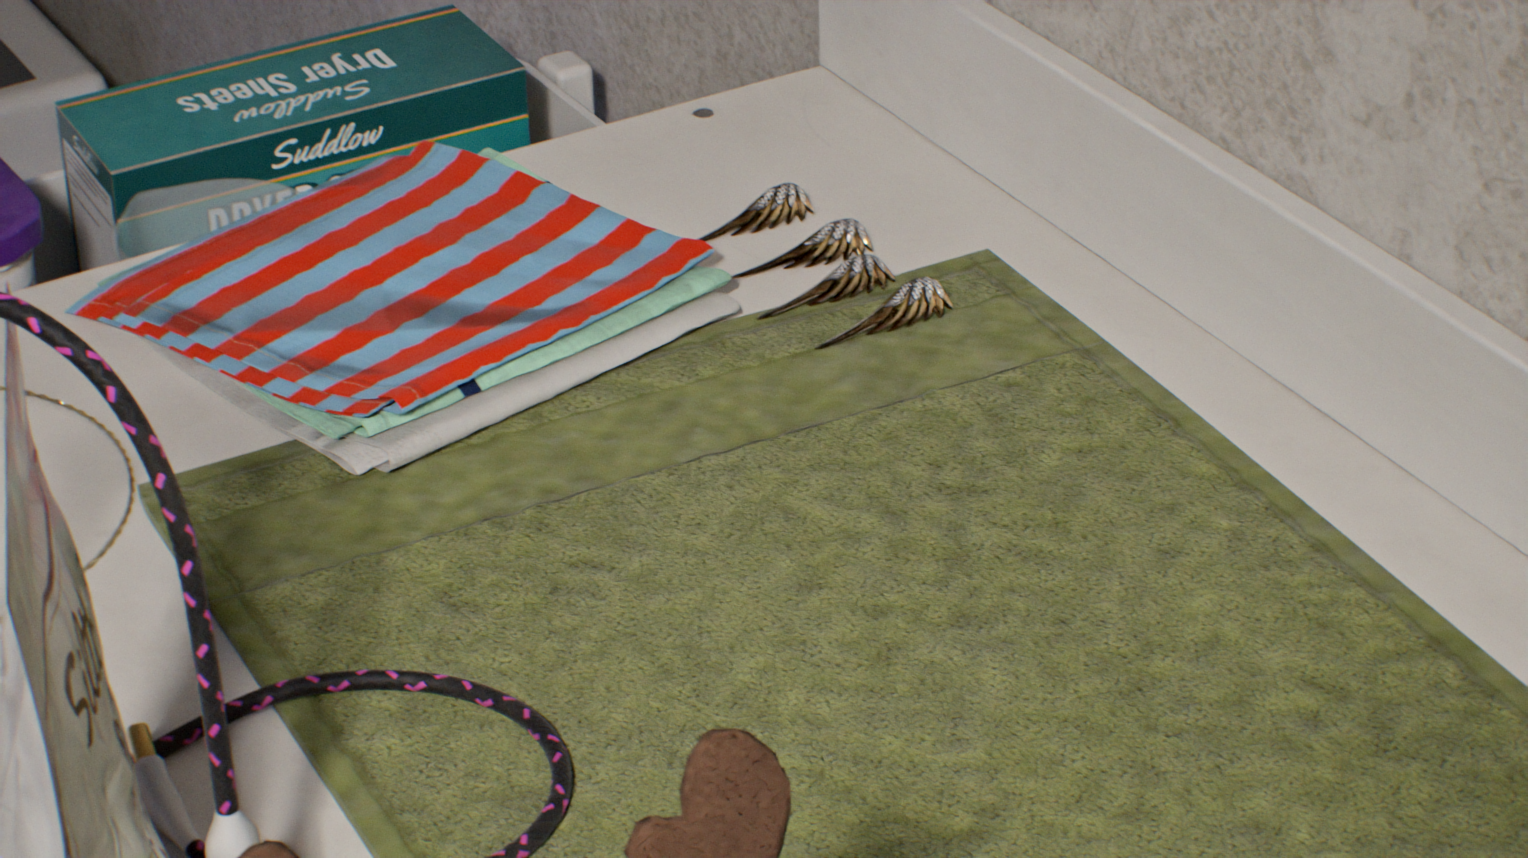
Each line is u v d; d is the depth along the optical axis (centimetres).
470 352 101.2
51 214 132.1
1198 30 103.2
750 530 95.3
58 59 199.3
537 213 110.6
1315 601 91.6
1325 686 88.2
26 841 66.0
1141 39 106.1
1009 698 88.1
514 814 84.1
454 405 100.3
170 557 95.4
